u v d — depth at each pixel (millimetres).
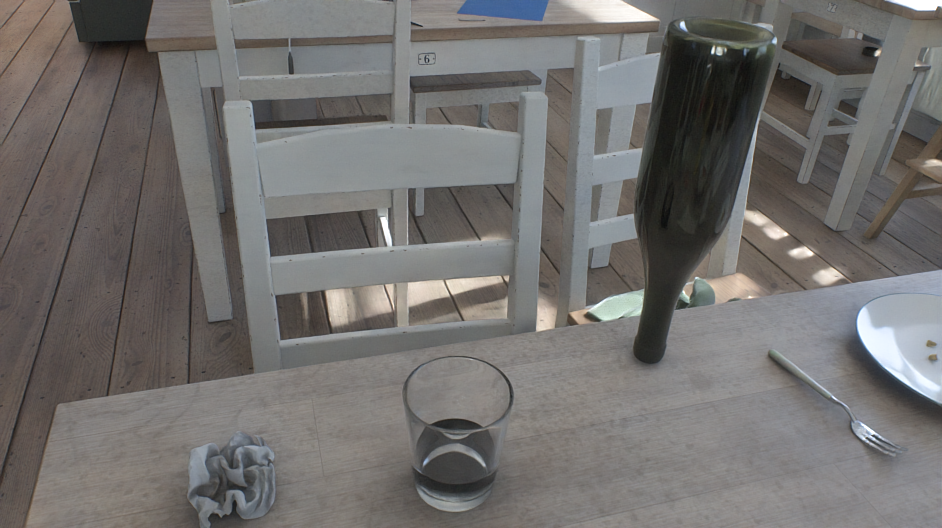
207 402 605
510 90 2301
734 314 750
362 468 554
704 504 540
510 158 870
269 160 806
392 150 835
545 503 534
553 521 521
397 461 561
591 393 637
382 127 824
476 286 2096
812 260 2314
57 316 1885
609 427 603
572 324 1225
